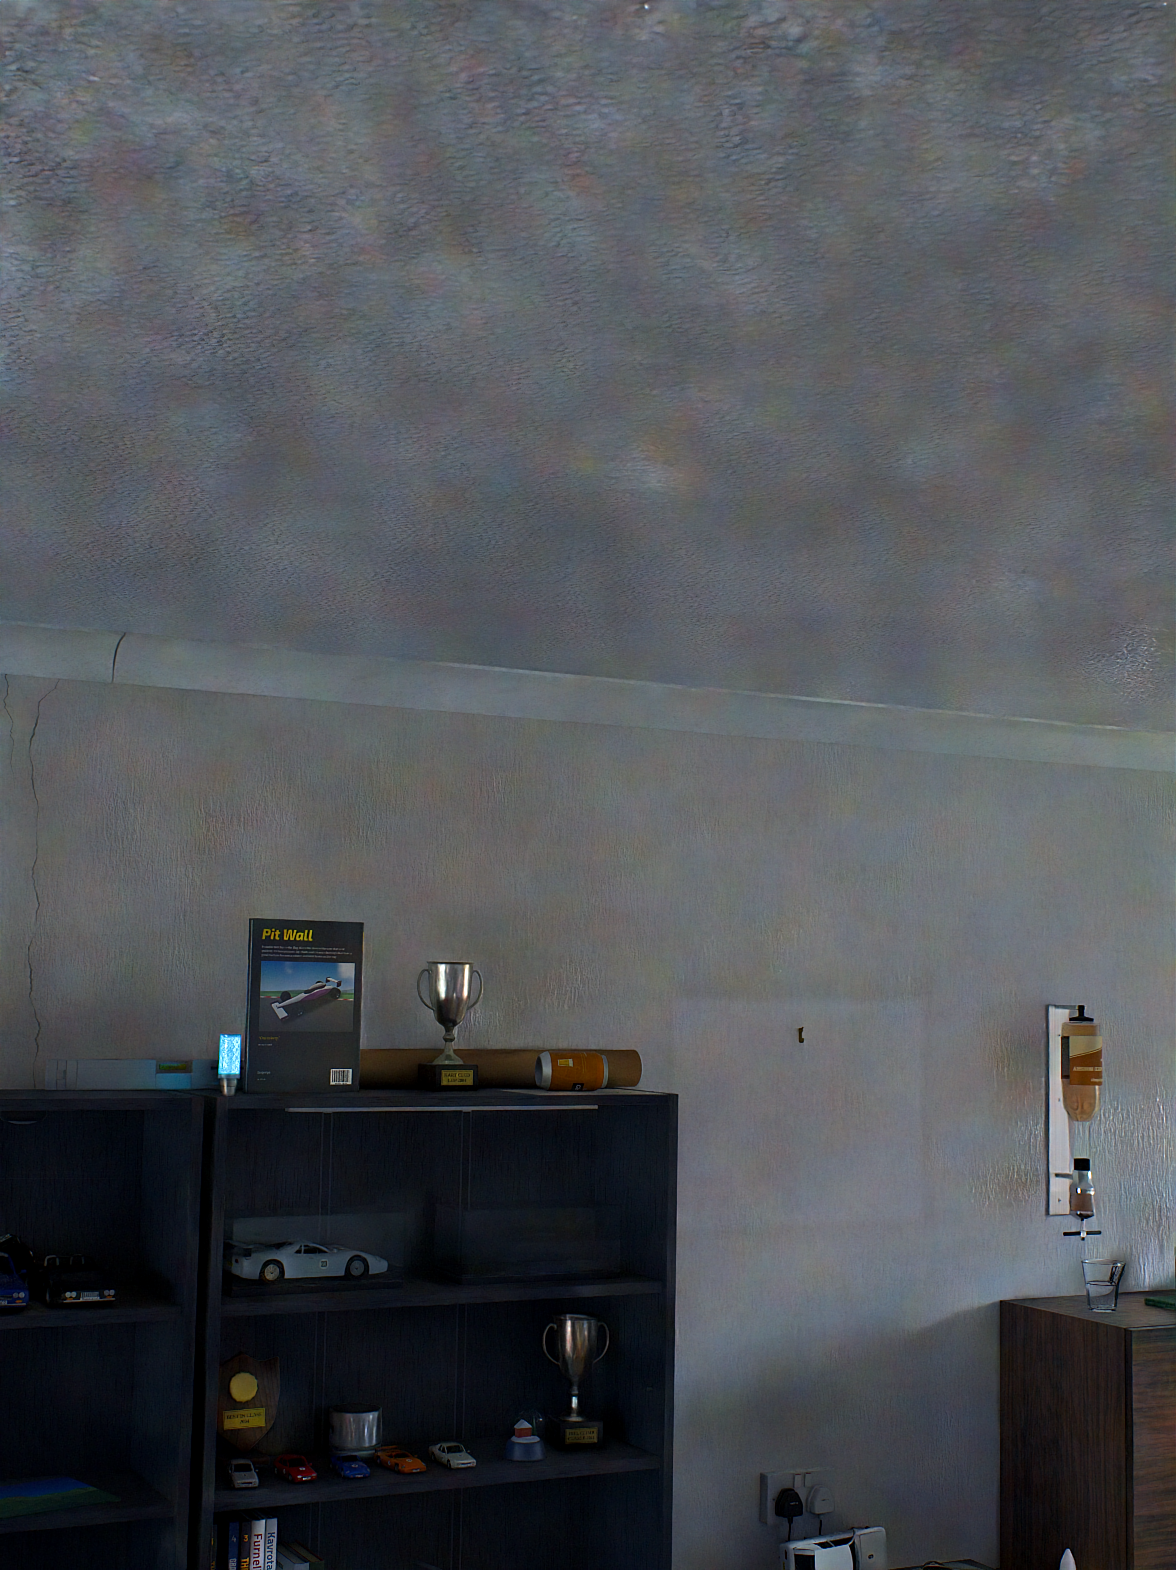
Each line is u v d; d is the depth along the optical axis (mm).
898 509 2419
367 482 2337
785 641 3333
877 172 1433
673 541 2612
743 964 3920
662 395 1976
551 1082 3514
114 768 3402
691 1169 3833
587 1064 3532
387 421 2084
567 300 1710
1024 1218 4172
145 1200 3326
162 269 1653
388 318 1764
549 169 1438
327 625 3263
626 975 3804
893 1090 4052
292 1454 3280
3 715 3327
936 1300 4058
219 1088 3377
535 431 2111
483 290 1689
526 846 3732
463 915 3665
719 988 3891
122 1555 3289
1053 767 4299
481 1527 3570
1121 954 4341
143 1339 3286
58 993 3331
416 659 3582
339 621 3225
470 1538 3559
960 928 4157
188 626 3295
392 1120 3555
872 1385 3975
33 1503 3063
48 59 1281
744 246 1579
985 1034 4164
